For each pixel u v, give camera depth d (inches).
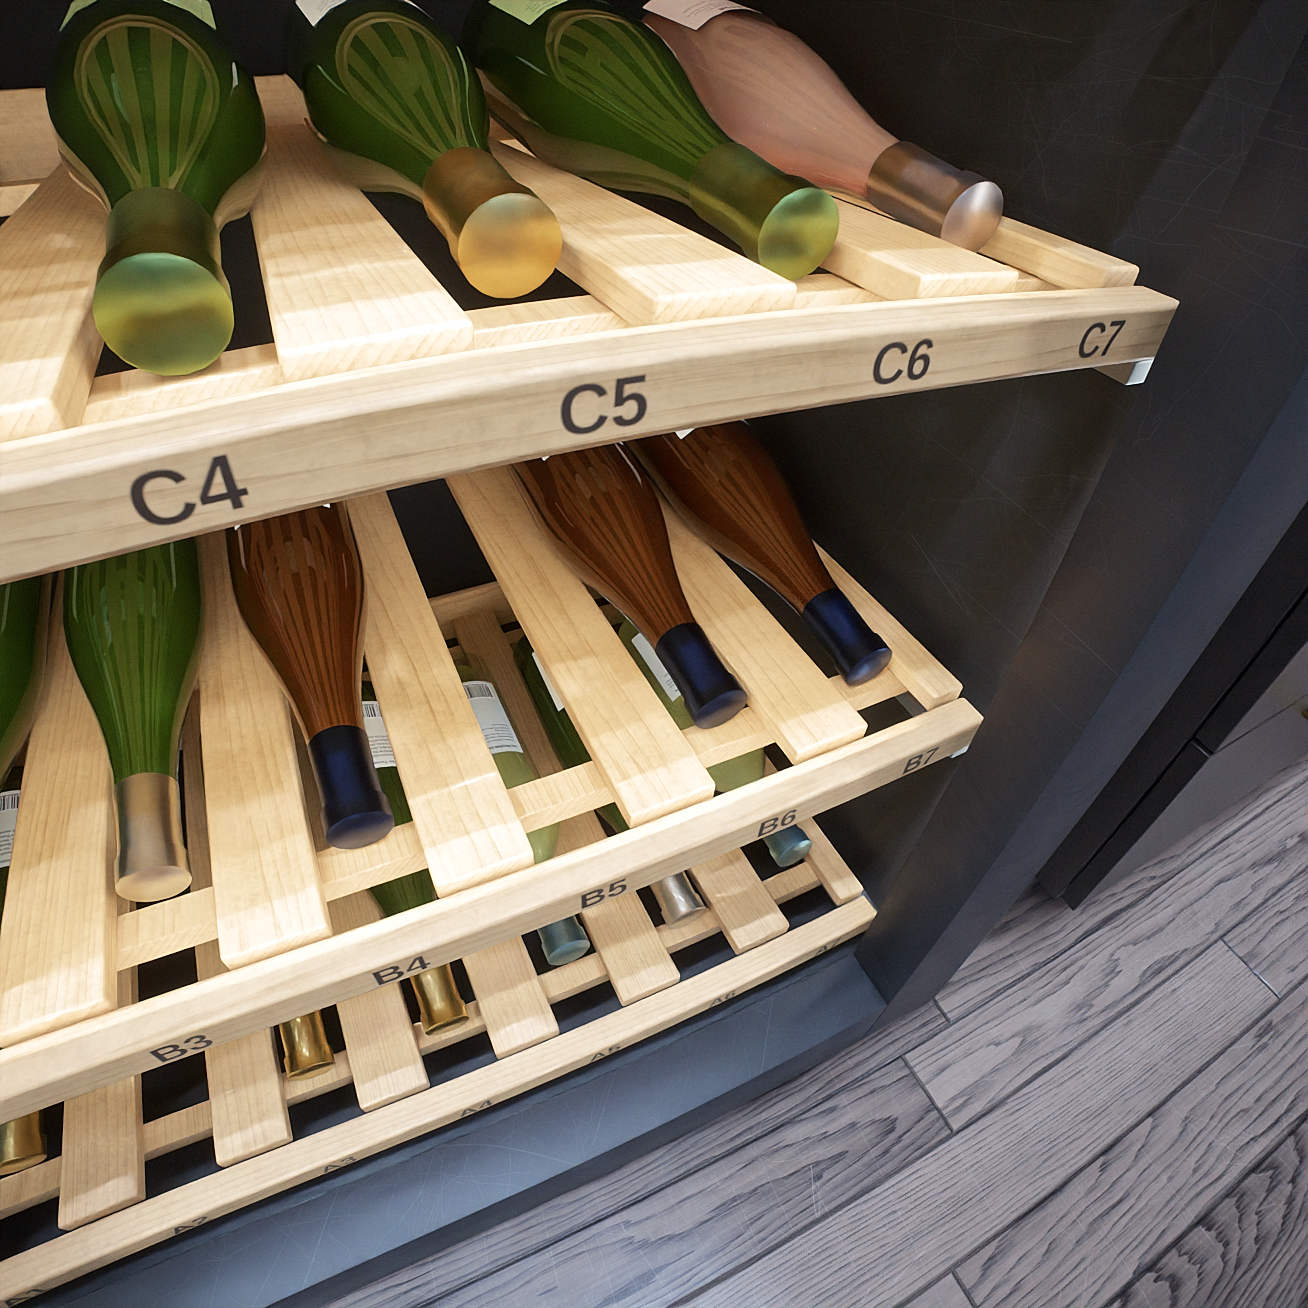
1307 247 7.83
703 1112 20.70
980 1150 25.84
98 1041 10.79
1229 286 8.72
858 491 19.92
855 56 15.14
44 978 11.21
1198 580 10.99
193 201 7.64
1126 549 11.26
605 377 7.08
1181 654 13.00
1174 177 10.35
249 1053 19.11
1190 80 9.73
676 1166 25.38
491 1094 19.10
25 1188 16.67
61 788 13.96
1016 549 15.58
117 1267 17.39
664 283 8.09
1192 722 21.97
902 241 10.34
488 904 13.11
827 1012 21.87
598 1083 20.15
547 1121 19.33
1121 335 10.05
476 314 8.72
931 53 13.44
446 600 31.83
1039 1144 25.96
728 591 19.42
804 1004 22.04
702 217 10.73
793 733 16.03
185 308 6.75
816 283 10.24
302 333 6.77
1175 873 34.99
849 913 23.49
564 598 18.94
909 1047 28.77
